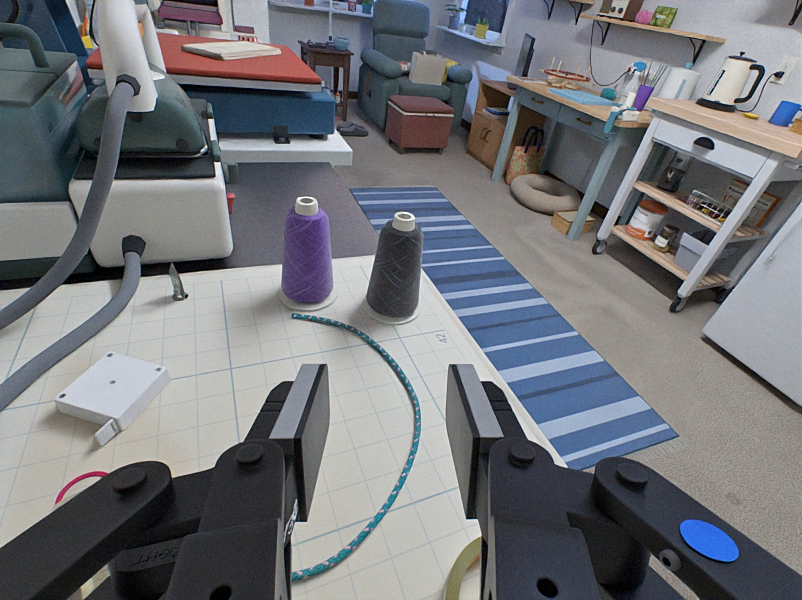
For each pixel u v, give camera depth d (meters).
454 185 3.127
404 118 3.302
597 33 2.852
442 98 3.797
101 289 0.393
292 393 0.100
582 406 1.532
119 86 0.337
